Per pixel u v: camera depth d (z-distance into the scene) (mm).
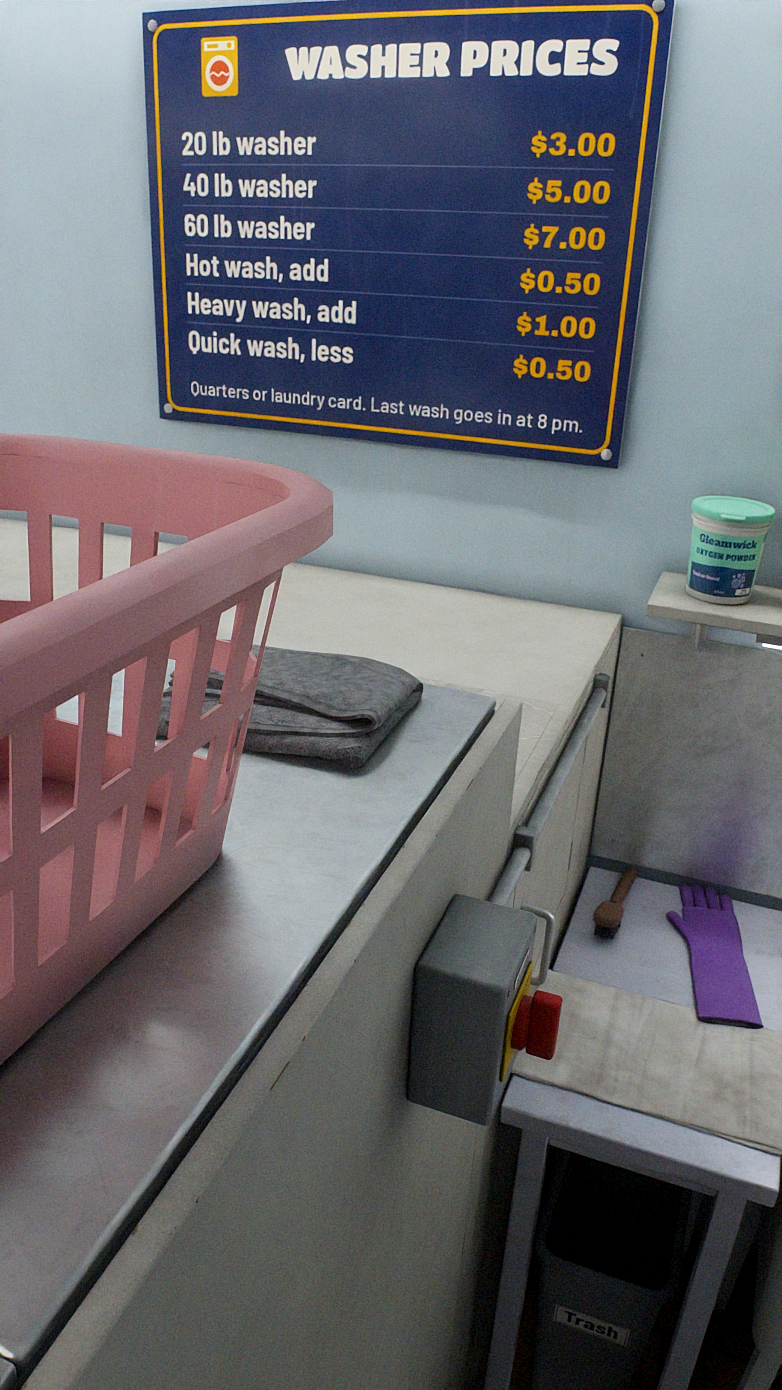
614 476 1498
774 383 1366
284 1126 526
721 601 1386
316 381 1597
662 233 1346
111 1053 508
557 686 1309
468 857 831
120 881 540
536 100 1323
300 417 1632
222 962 576
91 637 387
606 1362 1550
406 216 1446
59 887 625
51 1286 391
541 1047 763
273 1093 501
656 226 1345
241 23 1424
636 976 1495
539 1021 754
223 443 1724
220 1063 505
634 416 1453
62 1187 433
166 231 1593
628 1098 1273
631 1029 1387
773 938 1587
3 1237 409
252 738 808
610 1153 1224
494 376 1489
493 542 1610
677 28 1245
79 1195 430
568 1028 1386
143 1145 456
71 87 1577
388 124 1405
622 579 1554
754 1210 1729
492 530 1603
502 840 961
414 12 1335
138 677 699
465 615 1543
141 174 1591
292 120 1452
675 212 1330
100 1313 386
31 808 432
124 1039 517
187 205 1563
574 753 1210
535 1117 1248
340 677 881
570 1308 1521
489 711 906
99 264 1680
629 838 1716
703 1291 1294
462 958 731
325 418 1616
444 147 1390
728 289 1342
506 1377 1520
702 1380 1750
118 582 417
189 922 608
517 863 990
